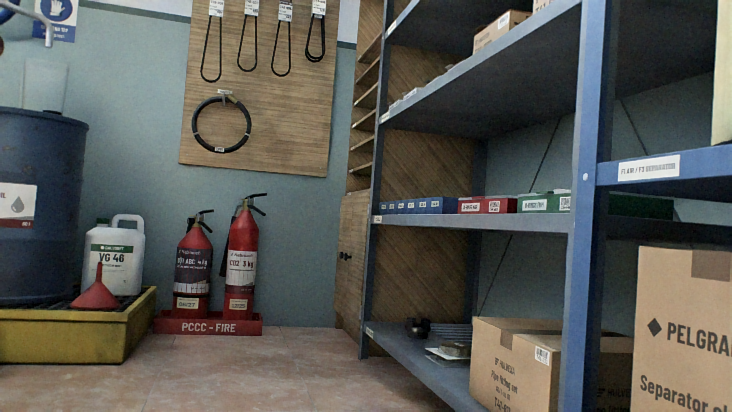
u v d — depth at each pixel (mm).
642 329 645
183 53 2265
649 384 628
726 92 582
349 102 2443
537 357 868
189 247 2089
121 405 1267
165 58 2247
